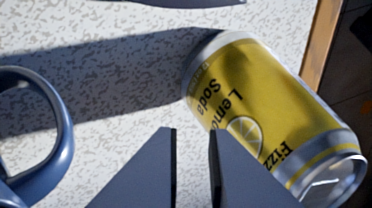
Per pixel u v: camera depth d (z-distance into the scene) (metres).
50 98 0.310
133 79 0.413
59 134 0.296
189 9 0.377
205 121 0.405
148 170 0.183
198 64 0.407
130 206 0.165
